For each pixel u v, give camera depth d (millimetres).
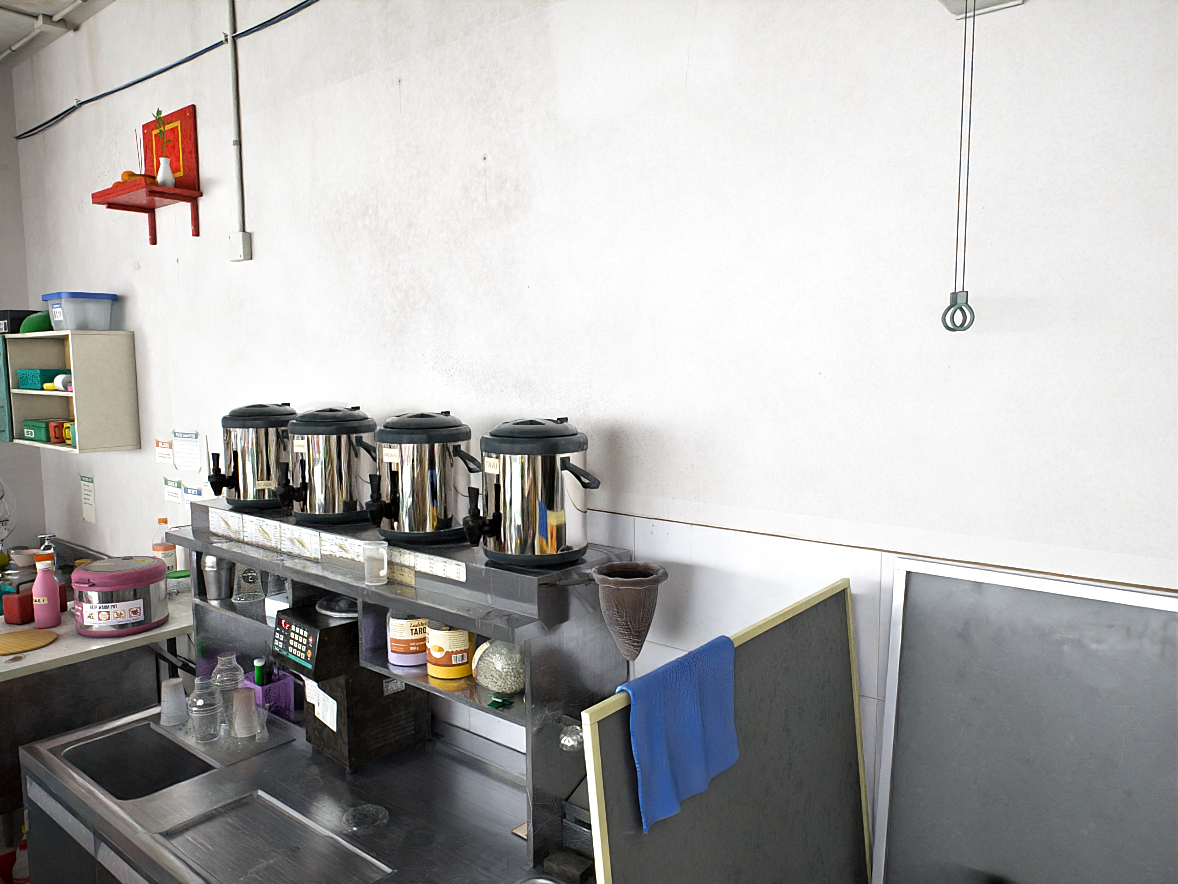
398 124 2259
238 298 2863
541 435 1676
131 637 2628
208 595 2527
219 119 2843
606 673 1839
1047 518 1339
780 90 1563
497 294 2076
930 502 1453
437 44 2137
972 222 1372
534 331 2008
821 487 1578
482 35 2035
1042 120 1297
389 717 2129
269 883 1660
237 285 2860
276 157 2644
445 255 2185
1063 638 1324
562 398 1970
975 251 1373
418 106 2202
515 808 1918
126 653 3400
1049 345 1316
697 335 1722
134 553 3584
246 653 2702
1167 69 1193
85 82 3498
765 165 1595
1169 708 1235
